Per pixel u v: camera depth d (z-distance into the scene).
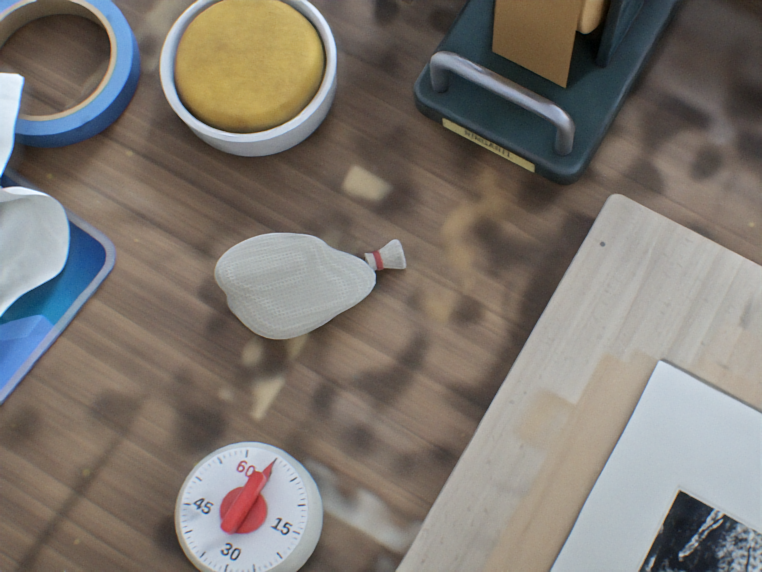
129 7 0.839
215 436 0.751
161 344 0.769
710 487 0.726
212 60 0.779
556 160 0.780
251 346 0.768
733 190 0.796
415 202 0.795
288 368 0.764
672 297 0.763
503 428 0.740
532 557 0.717
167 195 0.798
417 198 0.796
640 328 0.757
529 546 0.719
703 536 0.718
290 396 0.758
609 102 0.791
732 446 0.734
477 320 0.772
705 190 0.797
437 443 0.749
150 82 0.822
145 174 0.802
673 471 0.729
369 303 0.776
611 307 0.761
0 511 0.739
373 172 0.802
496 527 0.722
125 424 0.754
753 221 0.790
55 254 0.780
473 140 0.801
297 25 0.788
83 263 0.781
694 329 0.757
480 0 0.814
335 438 0.750
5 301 0.754
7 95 0.790
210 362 0.765
